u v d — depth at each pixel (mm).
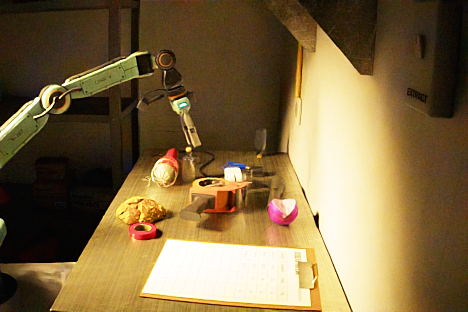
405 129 561
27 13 1821
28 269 1106
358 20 670
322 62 1087
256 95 1962
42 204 1765
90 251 909
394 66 601
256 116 1990
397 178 585
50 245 1897
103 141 2006
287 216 1040
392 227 594
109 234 989
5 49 1864
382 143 650
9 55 1873
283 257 919
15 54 1873
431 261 465
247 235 1020
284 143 1774
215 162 1525
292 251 945
